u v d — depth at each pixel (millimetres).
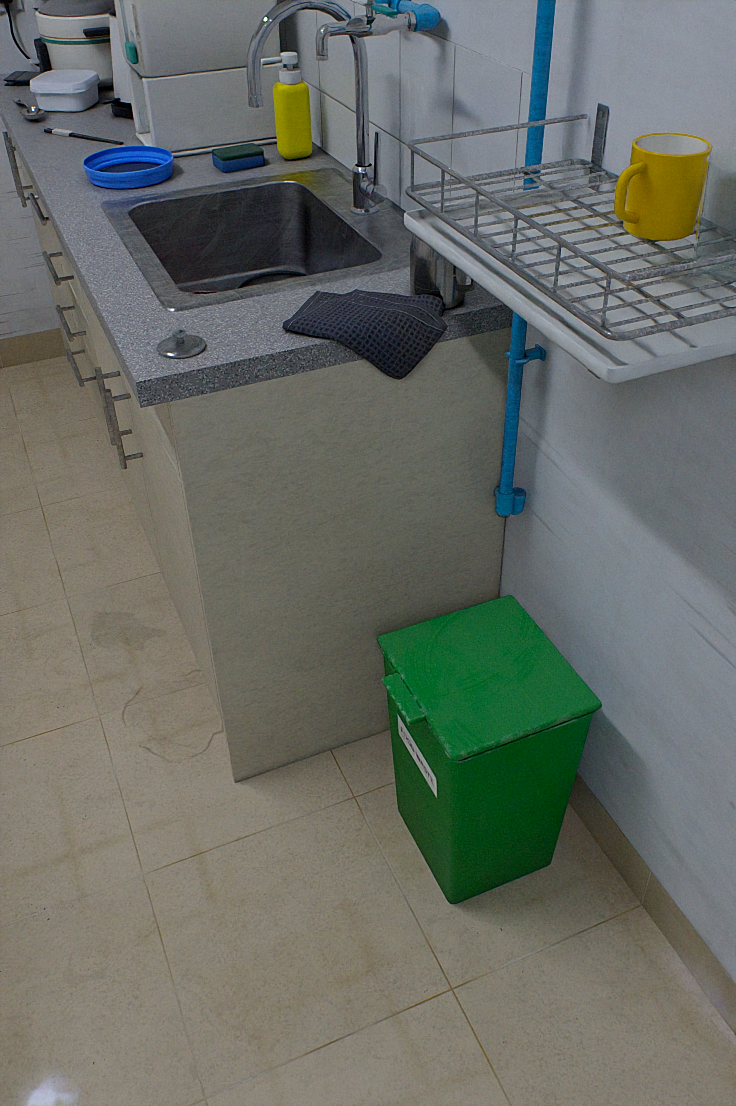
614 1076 1425
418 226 1156
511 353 1442
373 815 1792
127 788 1852
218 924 1627
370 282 1533
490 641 1525
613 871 1691
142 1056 1461
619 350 924
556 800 1558
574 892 1661
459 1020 1494
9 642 2174
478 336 1476
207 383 1337
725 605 1217
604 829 1695
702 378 1144
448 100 1520
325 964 1569
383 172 1821
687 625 1304
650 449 1277
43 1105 1410
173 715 1994
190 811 1807
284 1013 1508
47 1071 1447
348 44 1815
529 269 1078
